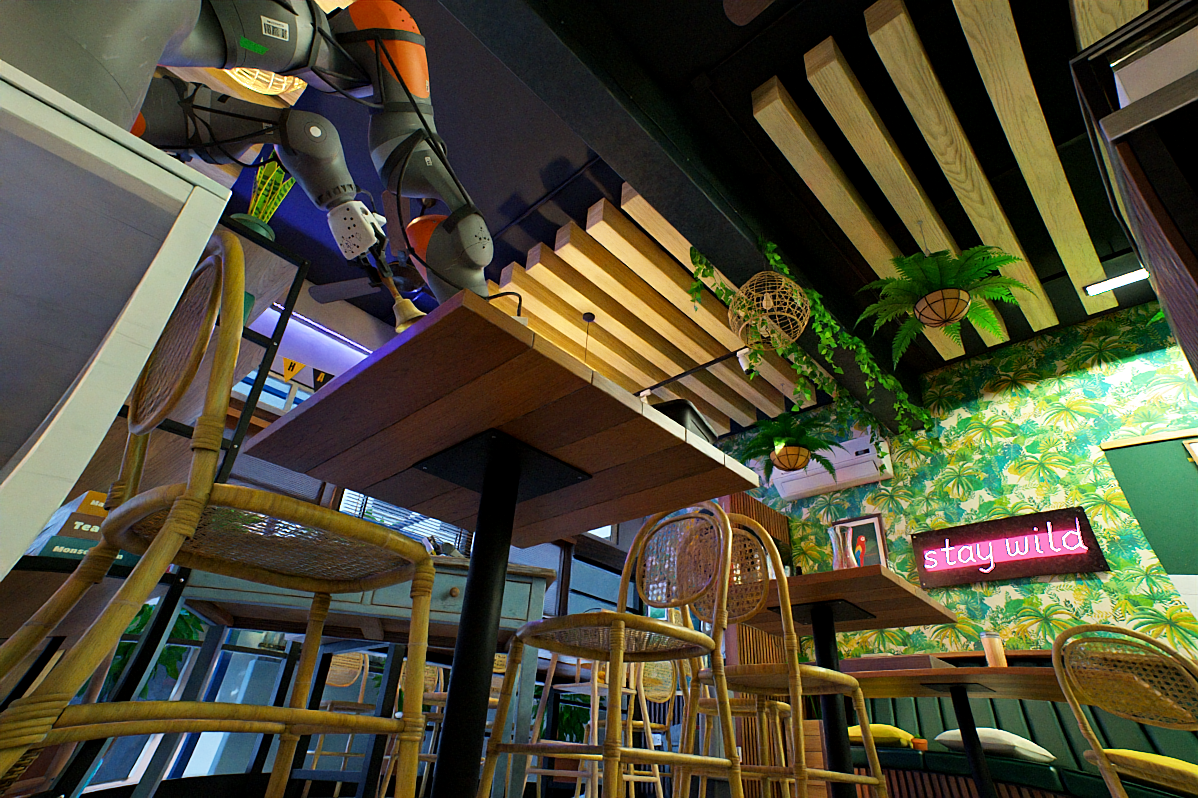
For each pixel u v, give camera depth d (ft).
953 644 14.843
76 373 3.254
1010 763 11.831
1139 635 8.674
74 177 2.165
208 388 2.688
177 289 1.980
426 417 3.890
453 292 4.072
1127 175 2.583
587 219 12.694
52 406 3.574
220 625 7.567
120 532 3.002
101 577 3.133
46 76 2.275
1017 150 10.565
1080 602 13.674
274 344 6.468
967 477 16.094
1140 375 14.633
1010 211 12.984
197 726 3.272
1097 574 13.682
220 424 2.642
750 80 10.877
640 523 22.906
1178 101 2.523
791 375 16.977
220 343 2.754
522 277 14.324
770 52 10.452
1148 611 13.081
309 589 3.828
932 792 12.459
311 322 15.658
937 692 12.244
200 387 7.250
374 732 3.029
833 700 6.893
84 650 2.172
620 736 5.319
